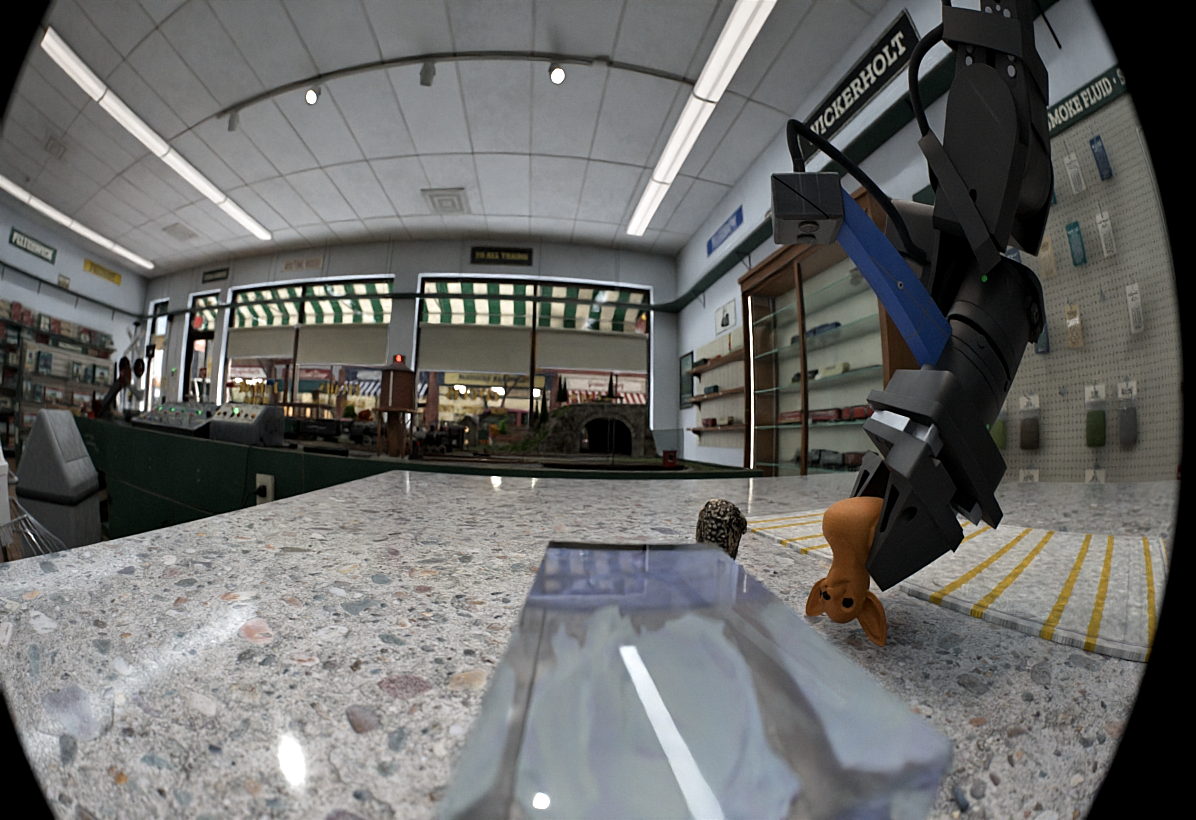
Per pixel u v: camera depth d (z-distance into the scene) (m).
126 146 1.603
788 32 1.839
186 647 0.096
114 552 0.122
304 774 0.073
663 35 2.146
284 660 0.124
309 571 0.228
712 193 4.008
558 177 3.981
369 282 5.373
